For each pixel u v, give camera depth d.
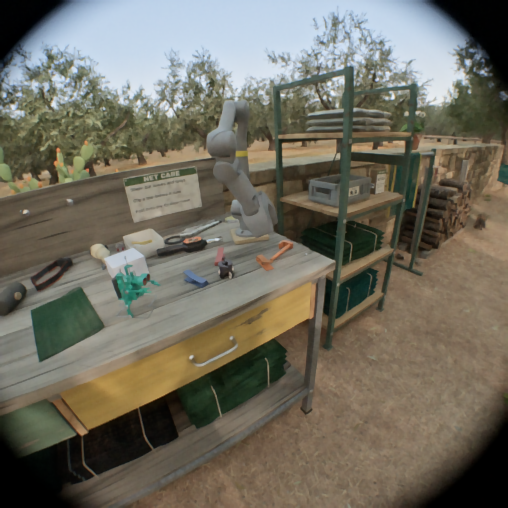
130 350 0.496
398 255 2.437
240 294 0.656
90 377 0.457
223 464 0.957
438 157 2.703
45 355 0.483
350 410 1.133
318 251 1.474
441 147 2.971
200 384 0.899
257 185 1.471
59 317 0.604
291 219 1.692
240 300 0.632
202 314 0.592
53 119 6.417
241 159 0.853
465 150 3.178
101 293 0.703
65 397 0.458
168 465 0.783
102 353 0.489
